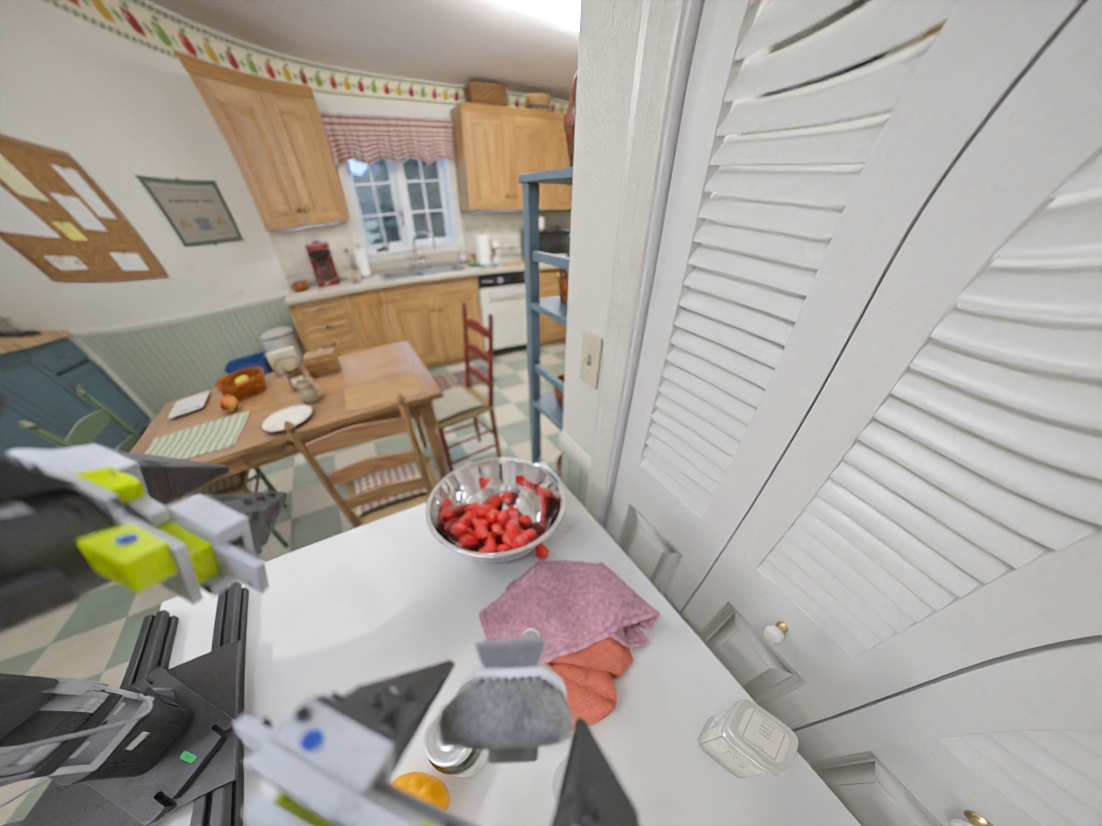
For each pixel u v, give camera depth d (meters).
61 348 2.015
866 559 0.382
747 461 0.482
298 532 1.816
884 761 0.416
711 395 0.503
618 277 0.530
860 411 0.327
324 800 0.095
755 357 0.414
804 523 0.437
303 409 1.320
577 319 0.700
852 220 0.266
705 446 0.554
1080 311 0.191
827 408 0.357
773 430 0.428
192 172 1.937
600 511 0.917
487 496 0.775
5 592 0.108
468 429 2.584
